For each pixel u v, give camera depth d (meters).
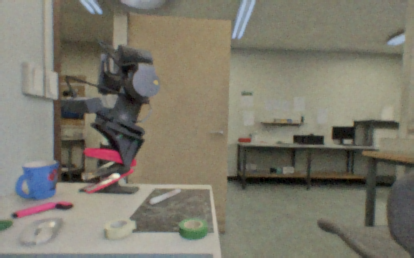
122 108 0.470
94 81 4.197
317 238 2.021
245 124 4.347
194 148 2.022
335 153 4.452
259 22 3.235
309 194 3.475
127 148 0.492
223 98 2.023
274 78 4.337
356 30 3.415
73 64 4.168
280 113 4.371
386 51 4.243
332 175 4.009
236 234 2.062
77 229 0.472
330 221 0.989
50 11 0.968
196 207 0.622
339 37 3.676
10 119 0.780
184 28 1.969
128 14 1.921
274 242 1.928
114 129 0.443
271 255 1.723
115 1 0.362
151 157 1.995
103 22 3.344
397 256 0.787
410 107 1.943
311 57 4.349
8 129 0.772
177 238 0.443
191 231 0.436
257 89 4.332
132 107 0.479
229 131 4.345
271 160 4.404
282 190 3.678
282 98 4.360
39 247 0.397
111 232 0.433
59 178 1.043
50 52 0.974
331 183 4.285
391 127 4.477
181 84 1.988
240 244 1.880
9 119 0.776
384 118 4.108
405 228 0.629
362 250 0.805
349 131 4.170
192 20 1.971
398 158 1.539
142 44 1.946
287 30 3.467
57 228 0.474
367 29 3.375
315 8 2.841
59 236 0.439
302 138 3.790
